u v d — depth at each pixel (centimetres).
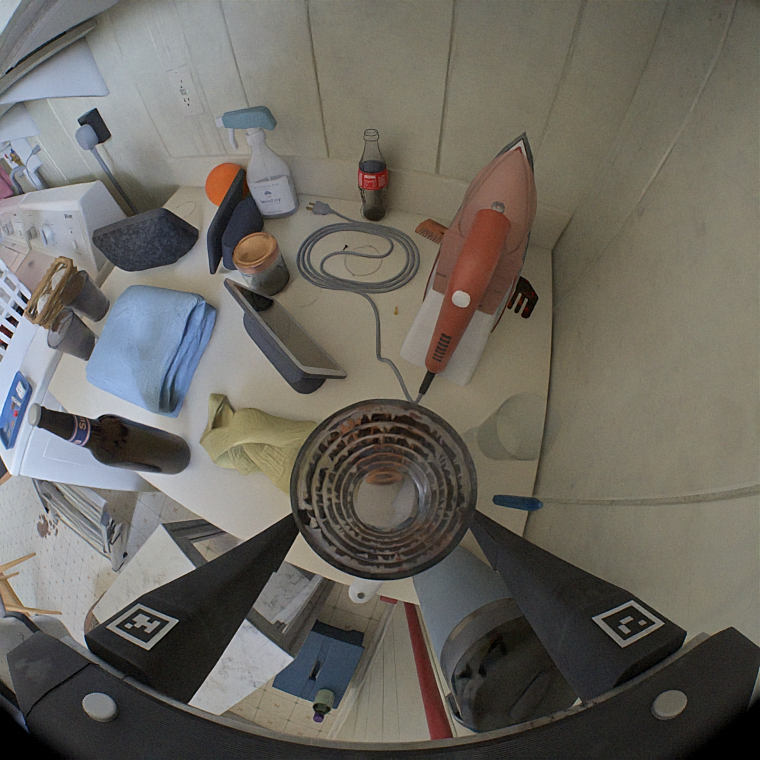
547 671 7.4
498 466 35.1
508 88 30.2
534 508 23.1
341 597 94.4
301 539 31.7
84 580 82.7
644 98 20.2
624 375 23.4
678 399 15.3
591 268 34.9
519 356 41.7
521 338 43.0
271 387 40.6
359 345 43.2
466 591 16.1
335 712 65.3
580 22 18.0
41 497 67.0
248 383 40.9
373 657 75.6
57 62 21.5
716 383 11.8
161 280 50.4
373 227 53.0
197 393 40.3
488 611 12.3
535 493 33.7
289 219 55.6
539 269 48.9
